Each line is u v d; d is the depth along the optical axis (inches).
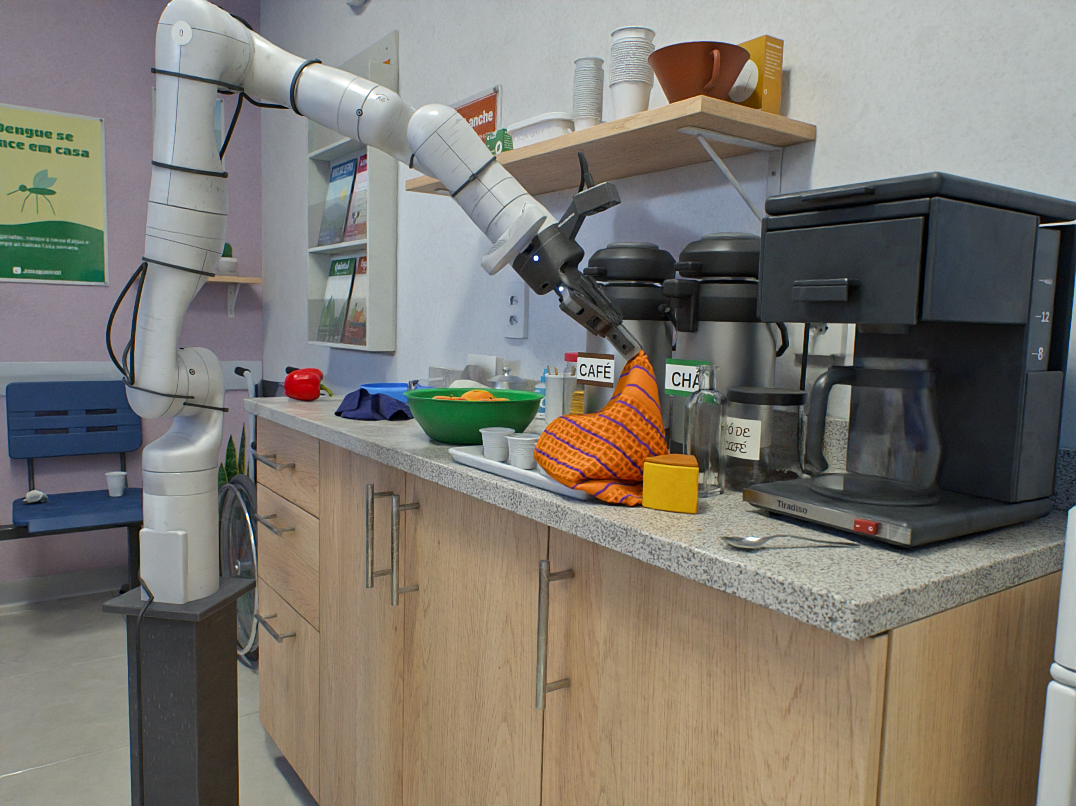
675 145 48.09
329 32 105.27
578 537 35.17
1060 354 32.25
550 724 37.46
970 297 27.85
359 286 96.95
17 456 112.51
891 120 42.15
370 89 36.75
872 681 23.78
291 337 122.34
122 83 118.78
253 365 133.35
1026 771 30.50
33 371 115.56
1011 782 29.83
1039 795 23.81
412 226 87.81
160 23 36.74
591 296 35.80
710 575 27.29
